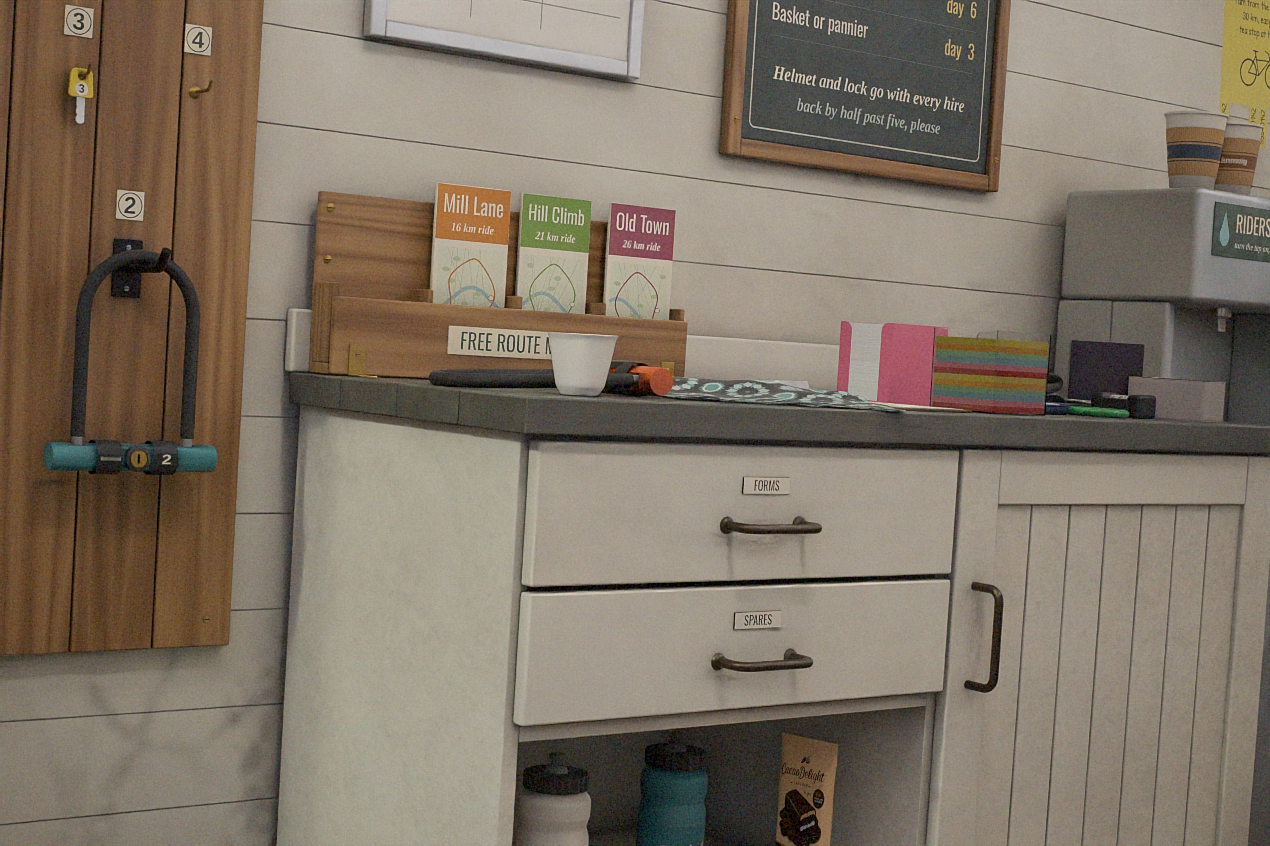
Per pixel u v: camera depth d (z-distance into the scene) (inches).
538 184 91.66
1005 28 108.97
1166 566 92.84
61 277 77.21
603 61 92.52
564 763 93.69
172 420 80.48
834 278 103.51
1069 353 103.66
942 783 84.04
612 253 91.99
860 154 103.33
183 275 78.38
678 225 96.89
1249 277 108.00
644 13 94.75
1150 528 91.90
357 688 79.45
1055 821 89.19
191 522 81.31
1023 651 87.05
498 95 89.97
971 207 109.44
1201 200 105.01
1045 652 87.94
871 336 92.77
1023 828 87.87
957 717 84.31
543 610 70.63
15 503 76.71
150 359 79.72
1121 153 116.98
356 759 79.37
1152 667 92.72
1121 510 90.51
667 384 77.19
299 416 84.92
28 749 78.53
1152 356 107.05
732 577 75.99
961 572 83.84
